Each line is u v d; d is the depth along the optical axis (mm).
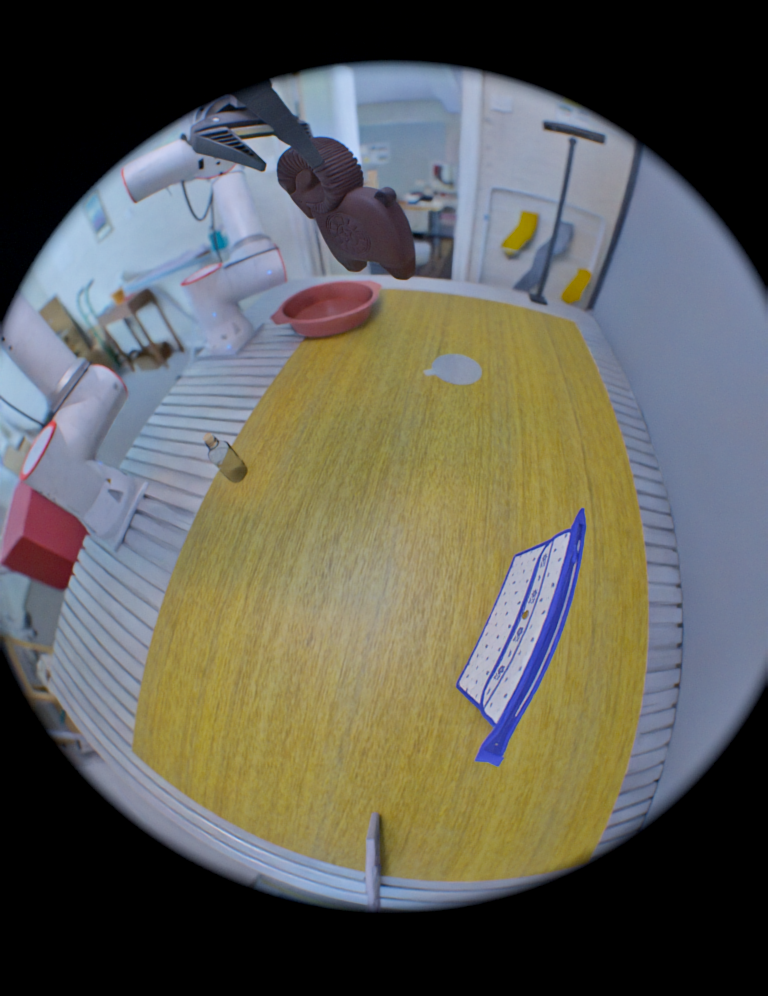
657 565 327
